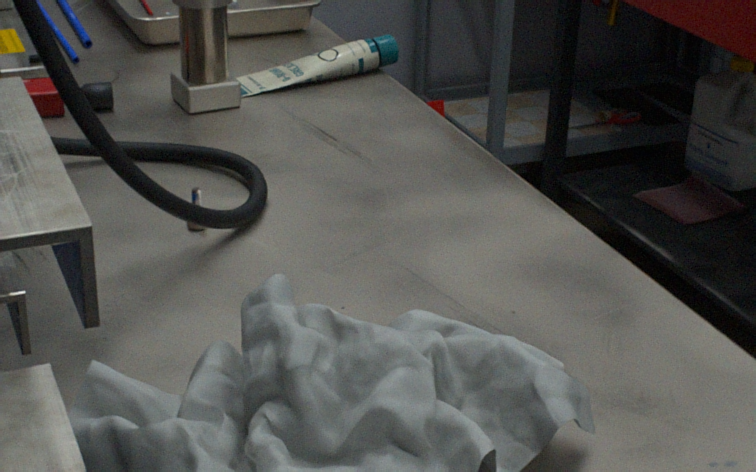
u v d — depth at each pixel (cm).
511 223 80.5
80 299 23.8
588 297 71.8
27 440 30.7
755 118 261.2
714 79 265.5
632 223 251.5
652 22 326.3
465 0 302.3
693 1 214.8
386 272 74.0
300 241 77.5
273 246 76.7
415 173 87.5
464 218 81.0
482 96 310.3
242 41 114.4
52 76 67.6
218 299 70.6
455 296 71.5
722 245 243.3
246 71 106.7
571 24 256.1
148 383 62.6
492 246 77.4
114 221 79.4
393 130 94.9
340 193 84.2
